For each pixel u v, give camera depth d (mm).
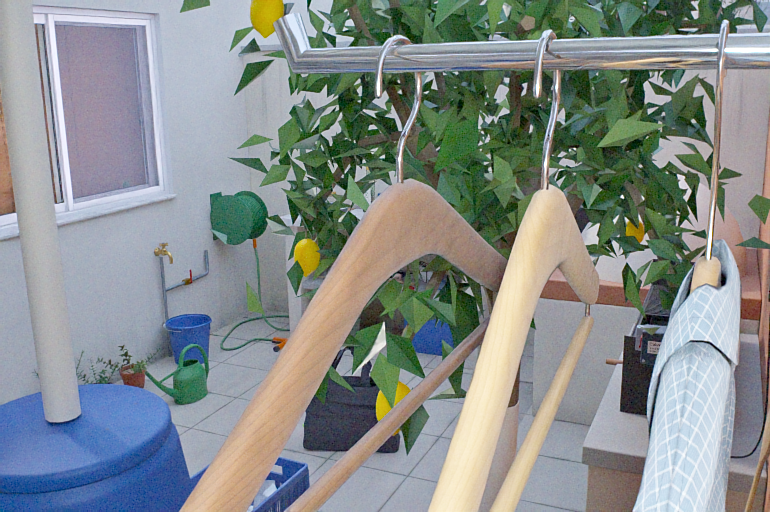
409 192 440
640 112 1392
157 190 4681
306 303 4975
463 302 1116
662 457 265
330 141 5155
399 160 436
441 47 408
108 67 4236
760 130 4033
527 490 3187
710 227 378
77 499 1294
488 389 305
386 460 3466
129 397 1569
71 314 4070
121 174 4400
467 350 562
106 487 1322
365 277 395
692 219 3519
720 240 424
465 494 274
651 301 3095
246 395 4202
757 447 2311
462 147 1020
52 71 3890
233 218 4999
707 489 265
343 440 3531
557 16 935
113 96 4290
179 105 4737
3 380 3698
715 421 289
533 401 3843
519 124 1266
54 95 3935
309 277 4984
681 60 358
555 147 1899
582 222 3776
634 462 2299
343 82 1318
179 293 4884
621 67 373
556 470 3340
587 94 1137
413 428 1101
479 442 289
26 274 1369
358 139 1527
